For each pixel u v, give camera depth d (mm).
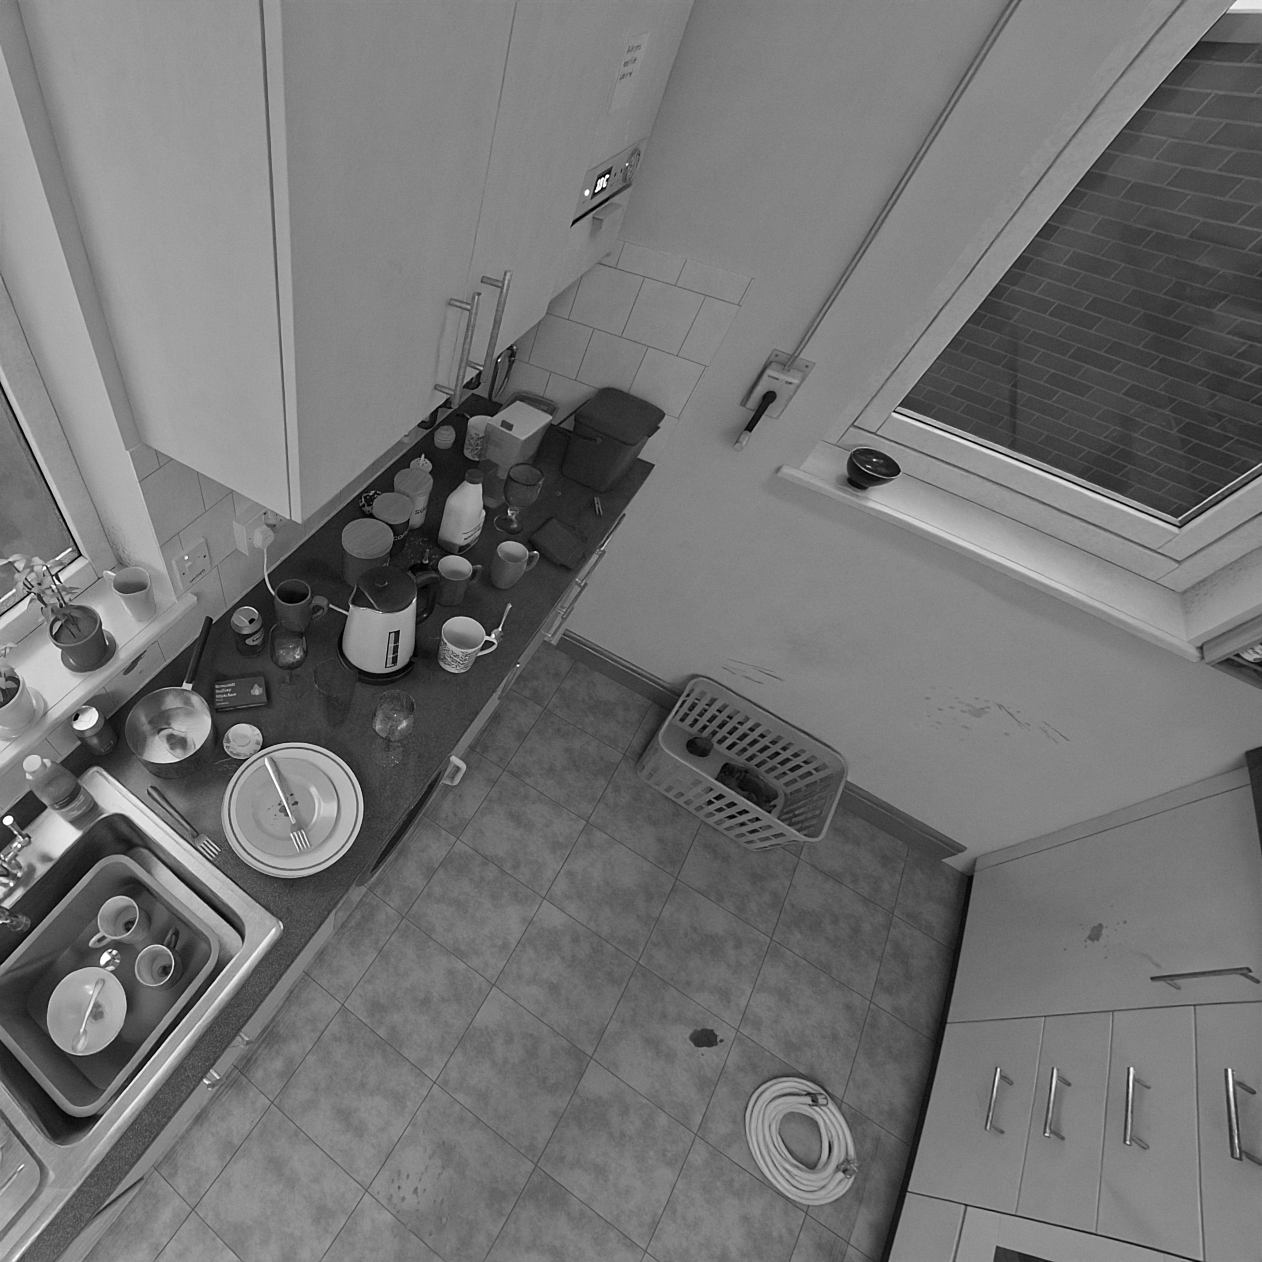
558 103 709
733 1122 1473
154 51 441
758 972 1679
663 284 1305
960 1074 1345
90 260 677
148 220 576
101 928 1047
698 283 1259
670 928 1765
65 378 854
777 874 1837
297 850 1013
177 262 593
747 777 1957
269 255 517
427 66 500
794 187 1047
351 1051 1620
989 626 1314
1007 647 1314
